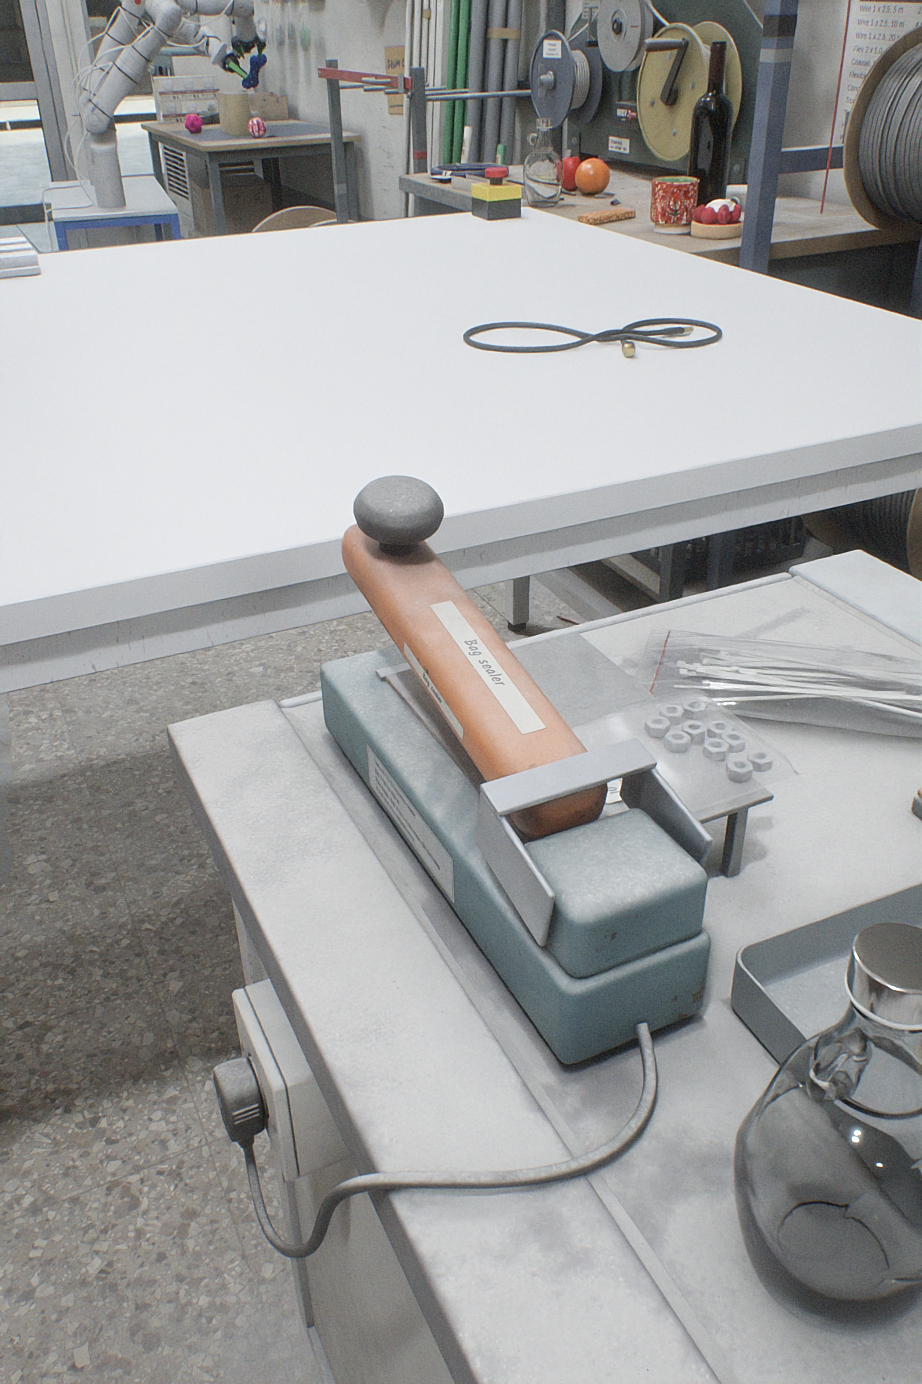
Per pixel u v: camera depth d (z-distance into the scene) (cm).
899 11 207.4
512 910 53.7
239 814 68.9
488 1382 40.4
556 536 94.5
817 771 72.5
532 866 48.9
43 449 103.1
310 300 152.1
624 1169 48.2
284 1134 66.1
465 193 255.1
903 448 105.2
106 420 110.0
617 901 48.6
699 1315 42.9
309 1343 121.4
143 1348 121.3
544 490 92.0
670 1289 43.6
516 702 56.8
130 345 134.0
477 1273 43.8
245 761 73.7
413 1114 50.1
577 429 104.7
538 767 52.9
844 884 63.3
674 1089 51.7
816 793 70.5
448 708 58.5
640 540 98.5
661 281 157.5
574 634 75.9
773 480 100.3
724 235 201.0
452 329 137.2
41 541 85.4
